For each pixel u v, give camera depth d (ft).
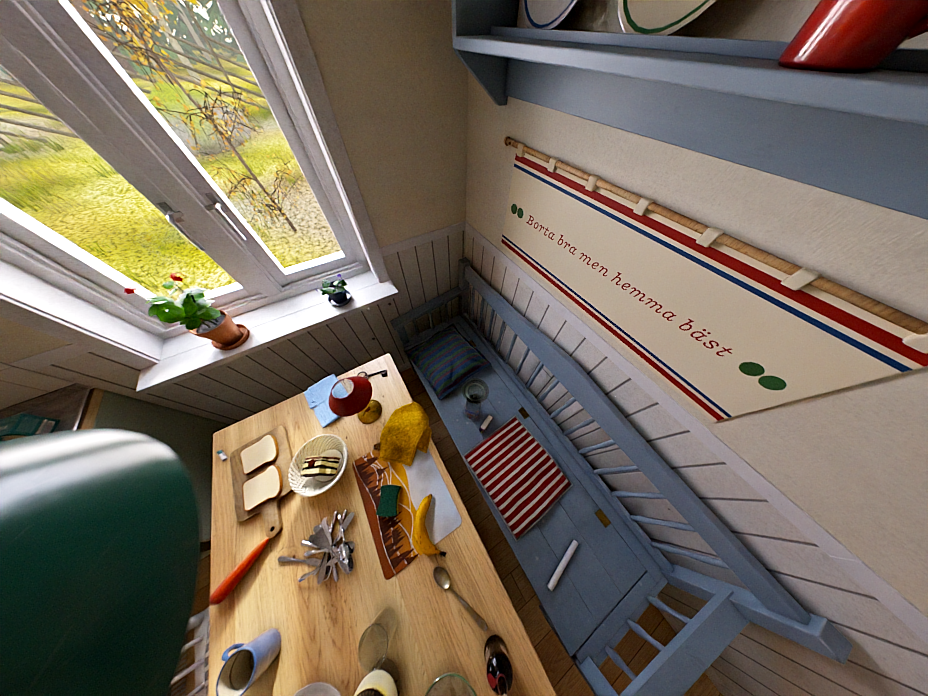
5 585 0.385
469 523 2.326
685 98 1.182
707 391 1.709
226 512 2.375
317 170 2.610
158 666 0.443
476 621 1.945
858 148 0.874
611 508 3.198
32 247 2.047
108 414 2.680
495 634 1.911
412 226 3.270
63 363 2.382
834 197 0.981
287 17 1.609
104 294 2.454
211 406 3.750
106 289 2.477
